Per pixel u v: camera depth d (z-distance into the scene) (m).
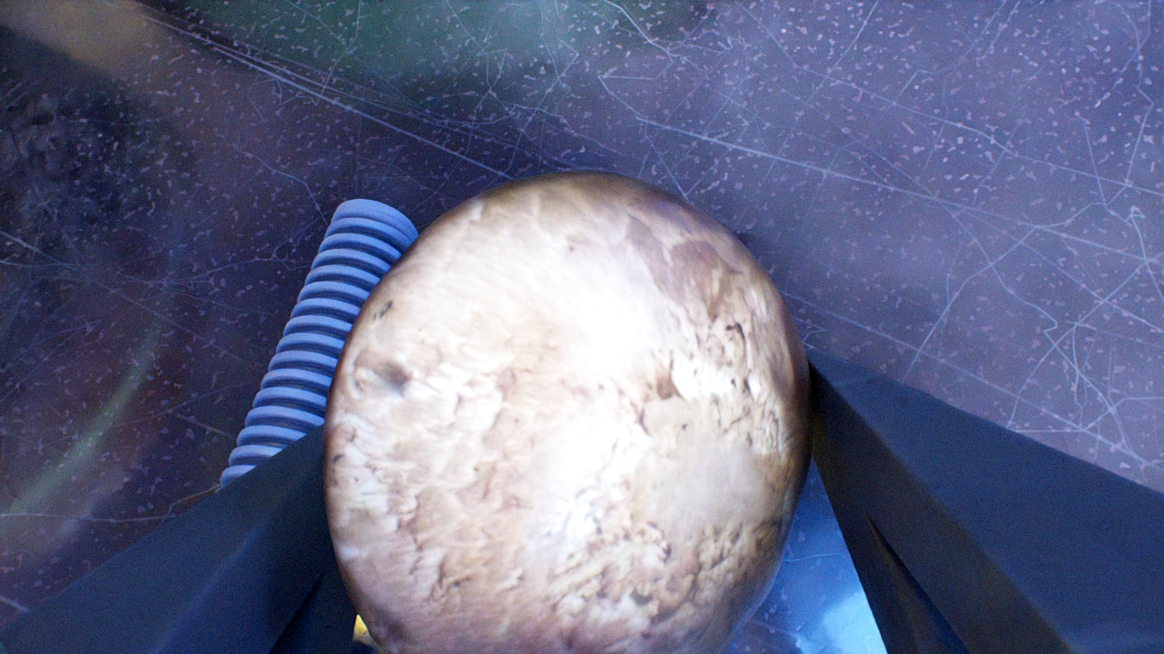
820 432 0.094
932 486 0.067
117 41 0.188
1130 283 0.151
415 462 0.073
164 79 0.183
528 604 0.073
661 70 0.175
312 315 0.142
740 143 0.167
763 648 0.134
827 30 0.175
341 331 0.143
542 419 0.072
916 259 0.156
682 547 0.076
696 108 0.171
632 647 0.076
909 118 0.166
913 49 0.172
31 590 0.146
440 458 0.073
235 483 0.085
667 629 0.076
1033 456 0.069
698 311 0.077
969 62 0.170
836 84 0.170
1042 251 0.154
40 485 0.153
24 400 0.159
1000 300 0.152
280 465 0.087
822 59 0.173
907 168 0.162
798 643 0.134
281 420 0.135
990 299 0.152
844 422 0.085
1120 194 0.157
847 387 0.086
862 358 0.150
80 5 0.193
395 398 0.074
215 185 0.173
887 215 0.159
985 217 0.158
